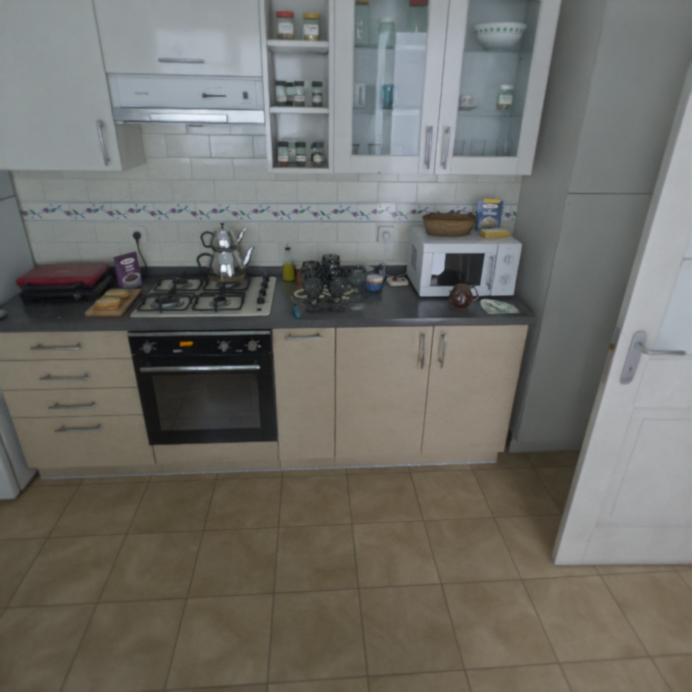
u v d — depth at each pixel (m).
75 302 2.216
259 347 2.125
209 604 1.873
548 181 2.227
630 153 2.003
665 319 1.584
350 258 2.622
